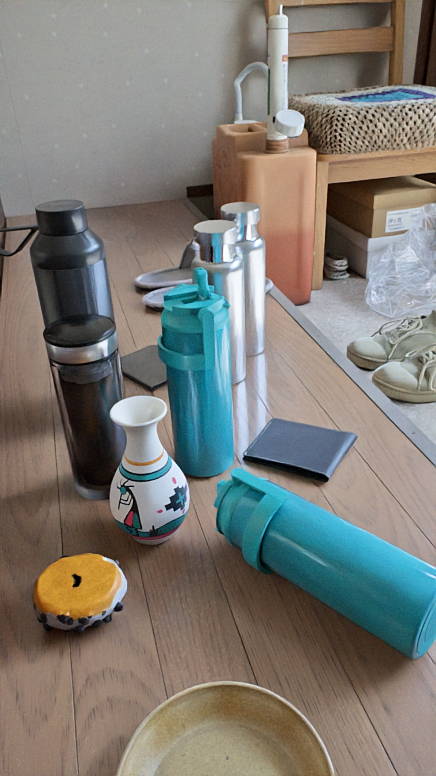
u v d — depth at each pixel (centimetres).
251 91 183.4
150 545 64.1
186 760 44.9
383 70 190.8
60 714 48.9
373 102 146.7
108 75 171.5
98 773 44.9
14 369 99.2
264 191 141.4
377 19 183.3
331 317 151.9
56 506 70.0
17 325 114.1
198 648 53.3
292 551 53.9
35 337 109.3
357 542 52.2
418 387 114.4
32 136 173.8
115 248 151.8
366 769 44.4
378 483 71.0
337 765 44.7
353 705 48.4
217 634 54.4
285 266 151.6
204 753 45.3
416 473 72.3
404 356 126.2
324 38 175.7
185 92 178.7
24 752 46.5
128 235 160.9
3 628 56.1
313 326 107.9
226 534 59.1
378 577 49.5
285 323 109.8
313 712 48.1
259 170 138.7
